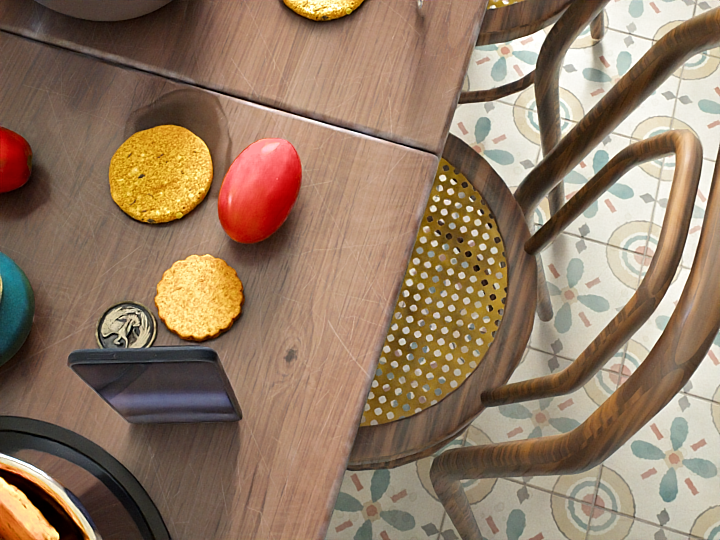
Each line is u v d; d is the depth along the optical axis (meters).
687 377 0.551
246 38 0.725
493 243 0.997
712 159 1.557
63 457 0.587
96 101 0.701
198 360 0.467
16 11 0.728
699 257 0.548
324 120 0.704
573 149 0.918
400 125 0.701
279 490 0.602
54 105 0.699
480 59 1.614
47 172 0.679
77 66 0.712
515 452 0.720
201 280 0.644
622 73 1.612
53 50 0.716
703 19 0.692
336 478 0.607
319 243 0.665
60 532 0.565
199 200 0.668
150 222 0.661
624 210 1.518
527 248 0.985
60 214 0.667
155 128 0.686
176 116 0.697
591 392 1.408
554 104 1.211
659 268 0.631
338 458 0.611
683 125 1.578
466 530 1.140
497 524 1.334
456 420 0.924
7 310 0.598
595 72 1.611
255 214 0.626
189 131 0.686
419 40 0.729
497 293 0.976
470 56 0.729
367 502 1.340
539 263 1.216
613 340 0.672
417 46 0.727
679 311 0.547
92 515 0.544
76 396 0.621
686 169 0.652
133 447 0.610
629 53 1.627
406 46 0.726
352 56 0.722
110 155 0.685
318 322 0.644
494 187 1.017
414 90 0.712
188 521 0.594
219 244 0.662
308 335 0.640
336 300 0.650
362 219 0.673
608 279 1.474
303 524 0.595
